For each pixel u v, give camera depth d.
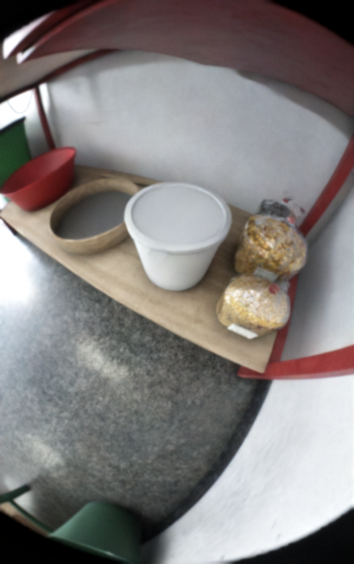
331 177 0.339
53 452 0.321
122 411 0.454
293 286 0.474
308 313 0.448
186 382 0.514
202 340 0.396
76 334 0.572
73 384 0.482
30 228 0.565
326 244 0.473
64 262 0.488
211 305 0.439
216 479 0.280
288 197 0.527
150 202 0.342
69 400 0.450
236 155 0.508
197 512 0.176
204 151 0.551
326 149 0.311
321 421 0.177
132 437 0.408
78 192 0.602
